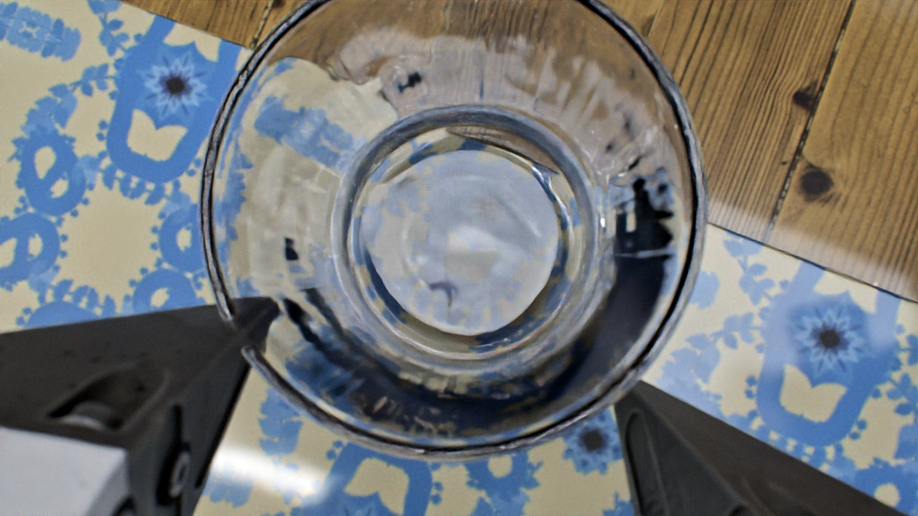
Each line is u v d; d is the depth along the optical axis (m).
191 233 0.197
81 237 0.199
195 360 0.086
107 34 0.202
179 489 0.079
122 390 0.077
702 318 0.188
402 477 0.189
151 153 0.199
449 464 0.189
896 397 0.184
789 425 0.185
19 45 0.204
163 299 0.196
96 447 0.058
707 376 0.187
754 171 0.187
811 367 0.185
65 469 0.055
